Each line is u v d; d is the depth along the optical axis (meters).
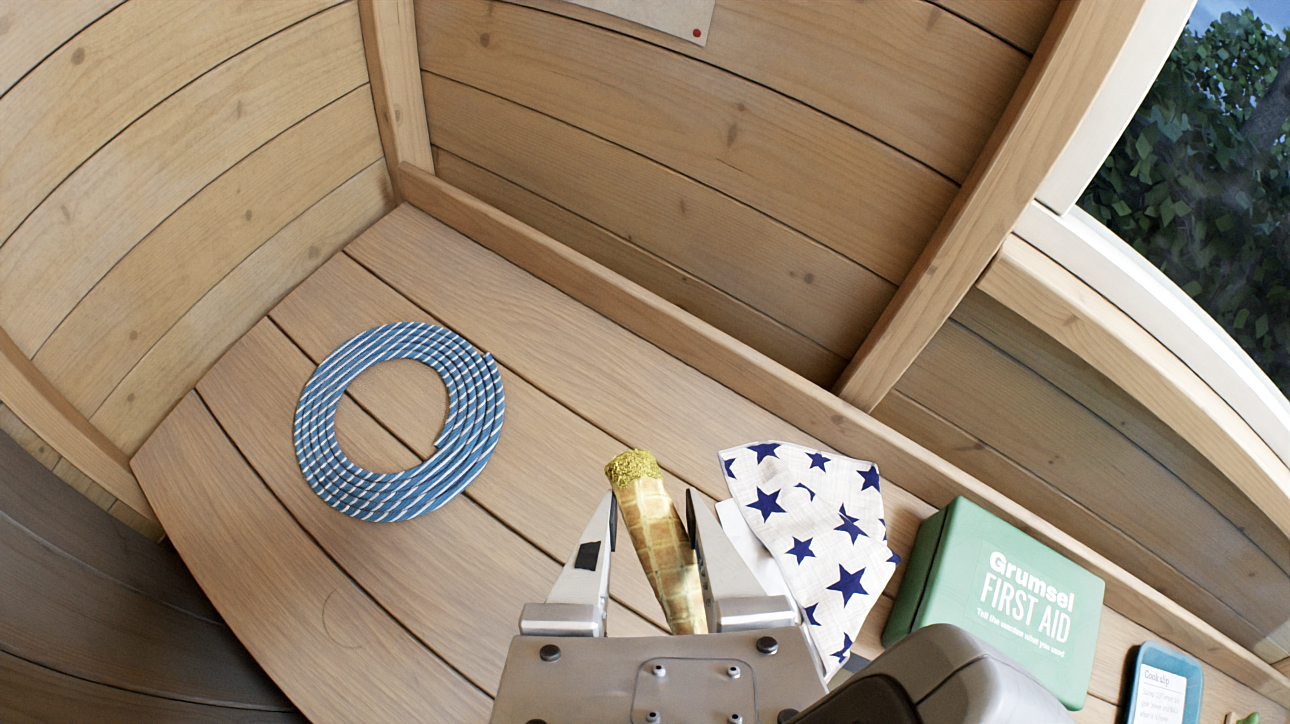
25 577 0.155
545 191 0.728
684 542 0.239
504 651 0.437
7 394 0.229
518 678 0.123
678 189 0.608
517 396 0.598
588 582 0.178
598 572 0.185
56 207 0.273
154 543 0.487
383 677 0.395
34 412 0.272
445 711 0.391
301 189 0.634
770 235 0.586
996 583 0.459
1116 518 0.554
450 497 0.507
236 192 0.529
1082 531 0.605
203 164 0.458
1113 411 0.469
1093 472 0.536
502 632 0.447
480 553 0.488
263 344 0.569
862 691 0.059
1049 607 0.447
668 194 0.621
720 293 0.691
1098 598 0.456
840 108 0.442
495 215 0.664
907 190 0.462
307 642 0.393
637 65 0.515
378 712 0.374
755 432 0.621
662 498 0.249
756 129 0.503
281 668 0.369
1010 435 0.581
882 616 0.509
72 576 0.231
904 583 0.521
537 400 0.599
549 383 0.615
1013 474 0.617
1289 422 0.298
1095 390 0.470
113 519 0.402
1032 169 0.321
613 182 0.652
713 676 0.127
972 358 0.544
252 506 0.454
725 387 0.651
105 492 0.445
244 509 0.449
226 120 0.460
